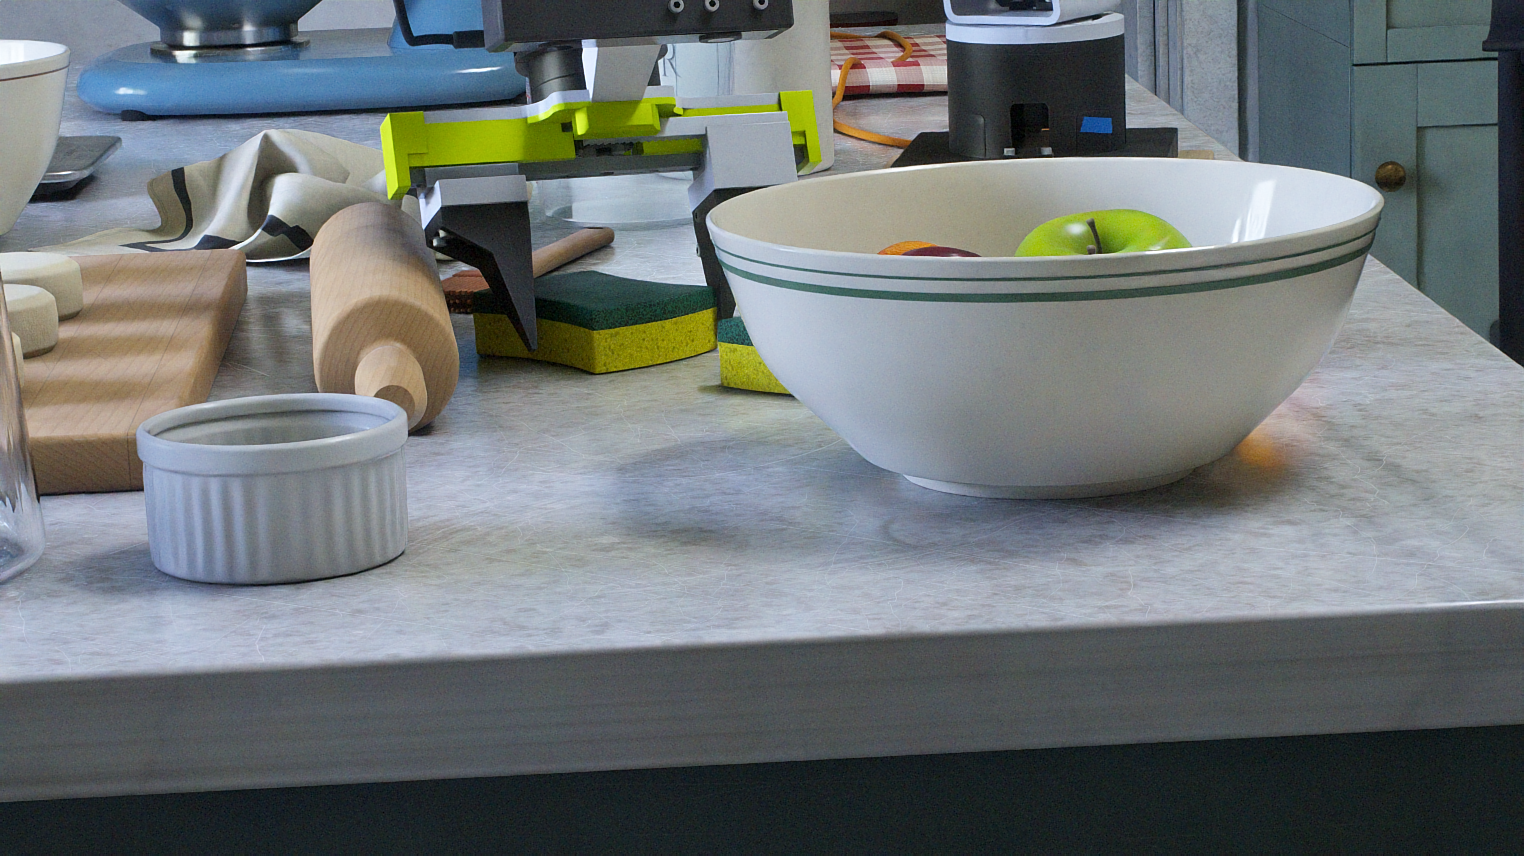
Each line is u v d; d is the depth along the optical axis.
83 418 1.413
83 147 2.248
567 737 1.152
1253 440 1.400
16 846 1.171
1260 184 1.423
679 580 1.224
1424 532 1.249
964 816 1.184
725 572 1.232
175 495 1.243
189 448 1.232
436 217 1.587
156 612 1.209
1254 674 1.159
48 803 1.169
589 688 1.149
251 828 1.173
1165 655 1.156
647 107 1.597
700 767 1.177
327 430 1.308
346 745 1.149
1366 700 1.162
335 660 1.145
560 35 1.528
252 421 1.309
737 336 1.525
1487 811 1.192
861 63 2.514
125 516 1.348
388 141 1.594
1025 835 1.186
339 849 1.176
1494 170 4.231
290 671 1.144
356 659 1.145
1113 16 2.006
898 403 1.280
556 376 1.577
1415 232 4.233
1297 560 1.218
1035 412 1.265
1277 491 1.316
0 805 1.168
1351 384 1.496
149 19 2.586
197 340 1.567
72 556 1.290
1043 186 1.462
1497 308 4.262
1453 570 1.198
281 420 1.311
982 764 1.181
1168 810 1.187
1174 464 1.307
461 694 1.148
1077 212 1.459
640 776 1.176
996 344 1.250
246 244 1.894
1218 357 1.265
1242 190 1.429
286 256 1.910
